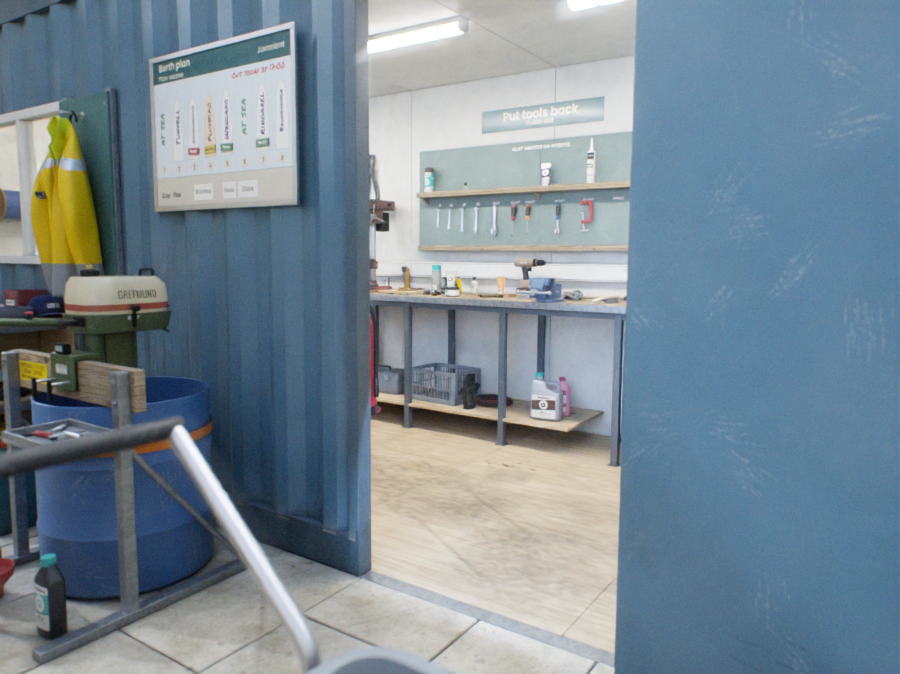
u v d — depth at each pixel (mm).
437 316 5097
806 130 1380
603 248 4219
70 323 2223
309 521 2591
